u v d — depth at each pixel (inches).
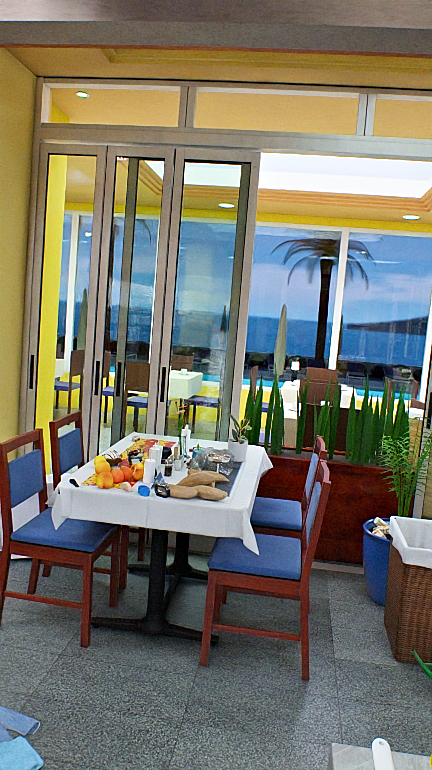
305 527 113.56
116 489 101.60
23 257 148.26
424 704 96.59
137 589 129.43
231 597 129.31
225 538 112.03
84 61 133.82
